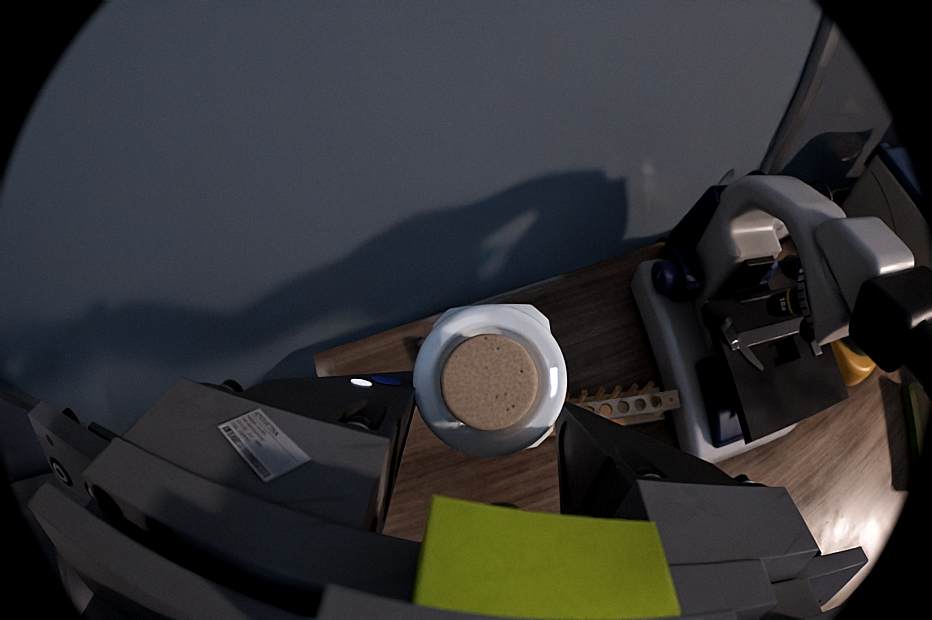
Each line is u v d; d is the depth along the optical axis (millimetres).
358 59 242
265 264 380
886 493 318
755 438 274
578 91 318
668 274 384
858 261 171
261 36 200
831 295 205
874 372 401
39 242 228
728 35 278
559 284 512
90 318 330
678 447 408
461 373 105
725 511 62
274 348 508
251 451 57
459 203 400
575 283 511
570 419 117
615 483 77
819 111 398
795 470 370
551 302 502
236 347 477
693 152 426
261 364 529
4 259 212
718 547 54
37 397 384
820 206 226
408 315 545
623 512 70
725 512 62
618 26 263
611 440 97
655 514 61
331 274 428
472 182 381
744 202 289
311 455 61
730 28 270
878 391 387
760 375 297
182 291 363
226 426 60
